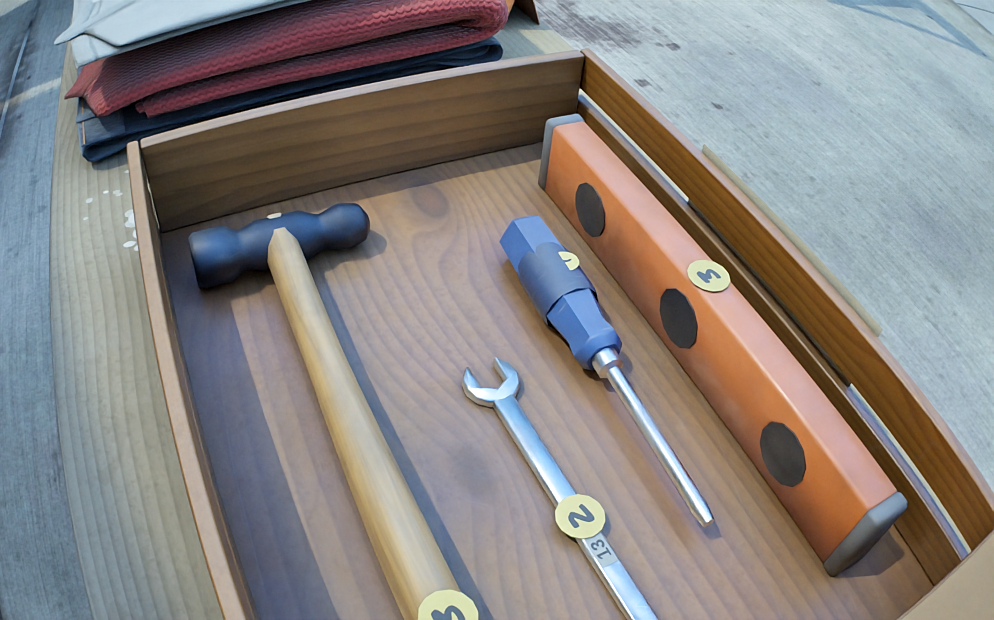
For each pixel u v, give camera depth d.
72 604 0.692
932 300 1.114
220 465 0.343
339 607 0.302
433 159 0.502
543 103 0.508
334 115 0.446
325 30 0.511
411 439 0.362
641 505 0.345
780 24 1.779
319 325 0.369
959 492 0.291
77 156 0.520
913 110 1.561
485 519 0.336
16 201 1.140
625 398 0.366
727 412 0.372
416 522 0.300
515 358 0.400
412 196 0.483
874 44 1.799
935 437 0.302
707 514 0.324
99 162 0.515
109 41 0.445
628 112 0.469
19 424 0.842
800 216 1.226
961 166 1.422
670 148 0.441
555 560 0.324
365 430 0.329
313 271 0.433
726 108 1.442
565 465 0.358
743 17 1.775
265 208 0.468
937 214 1.281
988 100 1.719
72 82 0.599
